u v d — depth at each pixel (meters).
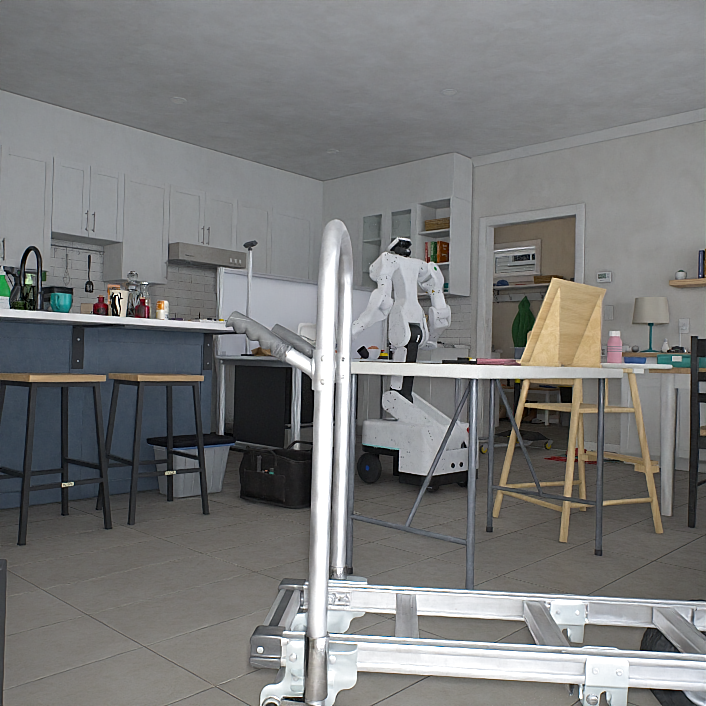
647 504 3.844
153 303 6.671
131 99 5.493
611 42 4.331
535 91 5.134
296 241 7.565
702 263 5.240
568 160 6.193
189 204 6.580
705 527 3.318
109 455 3.333
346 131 6.133
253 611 2.070
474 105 5.442
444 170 6.727
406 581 2.390
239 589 2.264
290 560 2.605
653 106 5.372
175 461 3.687
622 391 5.401
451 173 6.670
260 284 4.825
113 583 2.293
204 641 1.843
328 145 6.545
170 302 6.805
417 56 4.596
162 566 2.492
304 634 1.121
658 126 5.656
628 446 5.358
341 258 1.434
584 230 6.074
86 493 3.628
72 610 2.042
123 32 4.357
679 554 2.824
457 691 1.596
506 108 5.489
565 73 4.806
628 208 5.818
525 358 2.536
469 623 2.017
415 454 4.005
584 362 2.765
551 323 2.496
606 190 5.950
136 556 2.608
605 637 1.937
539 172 6.383
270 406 5.381
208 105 5.583
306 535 2.982
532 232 9.437
